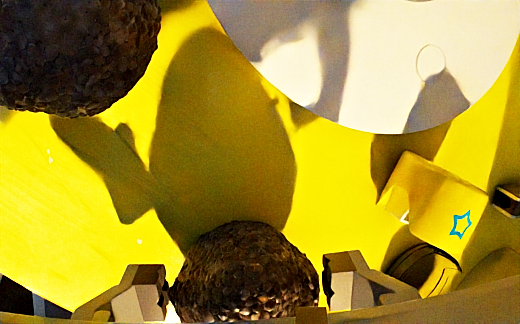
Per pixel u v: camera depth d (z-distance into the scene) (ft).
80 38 0.259
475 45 0.524
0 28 0.230
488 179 0.723
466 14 0.500
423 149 0.630
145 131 0.479
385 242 0.678
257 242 0.447
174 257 0.555
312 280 0.481
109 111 0.456
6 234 0.462
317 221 0.611
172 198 0.522
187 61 0.465
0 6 0.226
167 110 0.479
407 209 0.553
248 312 0.394
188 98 0.482
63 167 0.460
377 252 0.681
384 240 0.675
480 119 0.655
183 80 0.472
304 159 0.564
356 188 0.612
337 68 0.467
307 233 0.613
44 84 0.268
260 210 0.571
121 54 0.295
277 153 0.547
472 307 0.298
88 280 0.525
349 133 0.572
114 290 0.413
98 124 0.457
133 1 0.288
